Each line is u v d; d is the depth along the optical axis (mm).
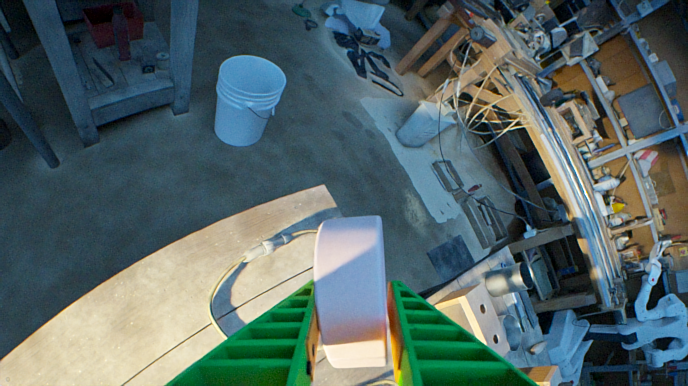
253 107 856
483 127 2282
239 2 910
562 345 2045
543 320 2362
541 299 2092
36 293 658
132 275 306
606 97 1294
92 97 534
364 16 1303
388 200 1592
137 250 895
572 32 1154
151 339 326
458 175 1899
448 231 1874
